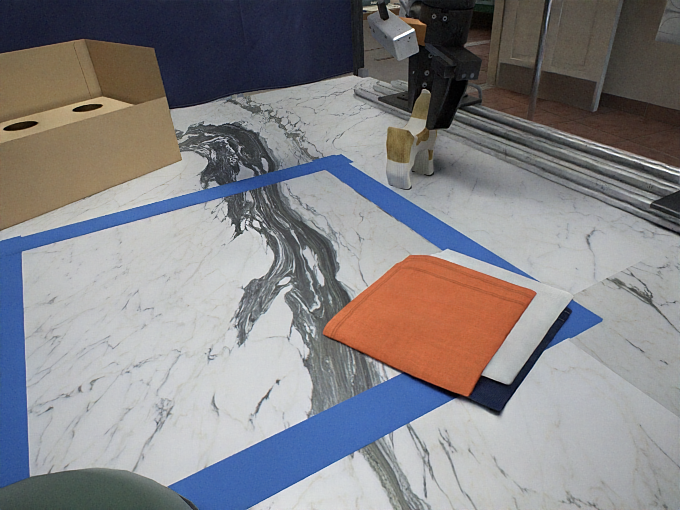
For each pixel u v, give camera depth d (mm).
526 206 548
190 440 312
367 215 552
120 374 364
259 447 304
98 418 331
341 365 359
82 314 428
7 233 565
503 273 439
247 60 1018
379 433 307
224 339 390
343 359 364
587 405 317
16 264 505
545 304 388
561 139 670
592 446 292
